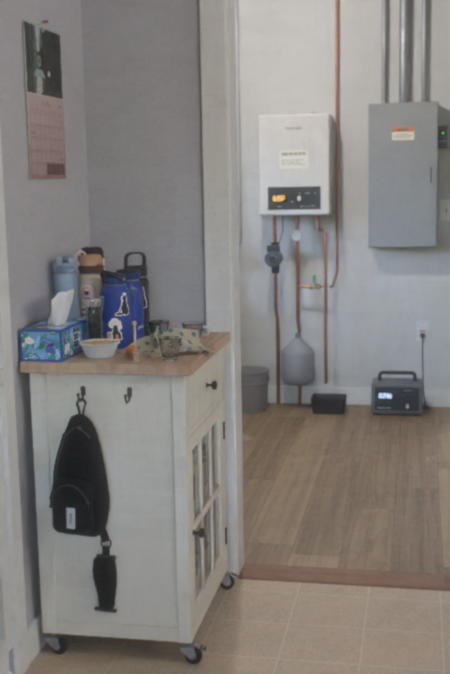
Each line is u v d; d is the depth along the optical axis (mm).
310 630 2971
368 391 5895
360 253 5791
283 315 5935
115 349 2745
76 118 3159
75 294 2924
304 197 5565
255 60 5734
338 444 5048
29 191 2785
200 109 3167
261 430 5360
